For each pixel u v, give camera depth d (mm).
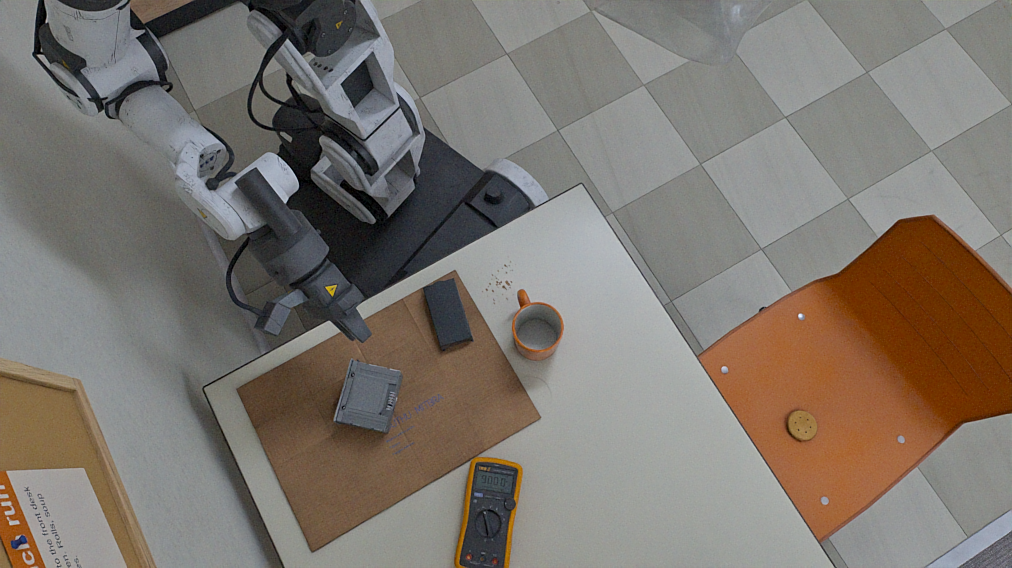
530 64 2248
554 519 1162
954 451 1903
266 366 1238
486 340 1242
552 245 1294
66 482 738
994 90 2206
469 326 1229
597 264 1283
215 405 1220
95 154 1459
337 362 1234
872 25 2275
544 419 1207
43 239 1020
